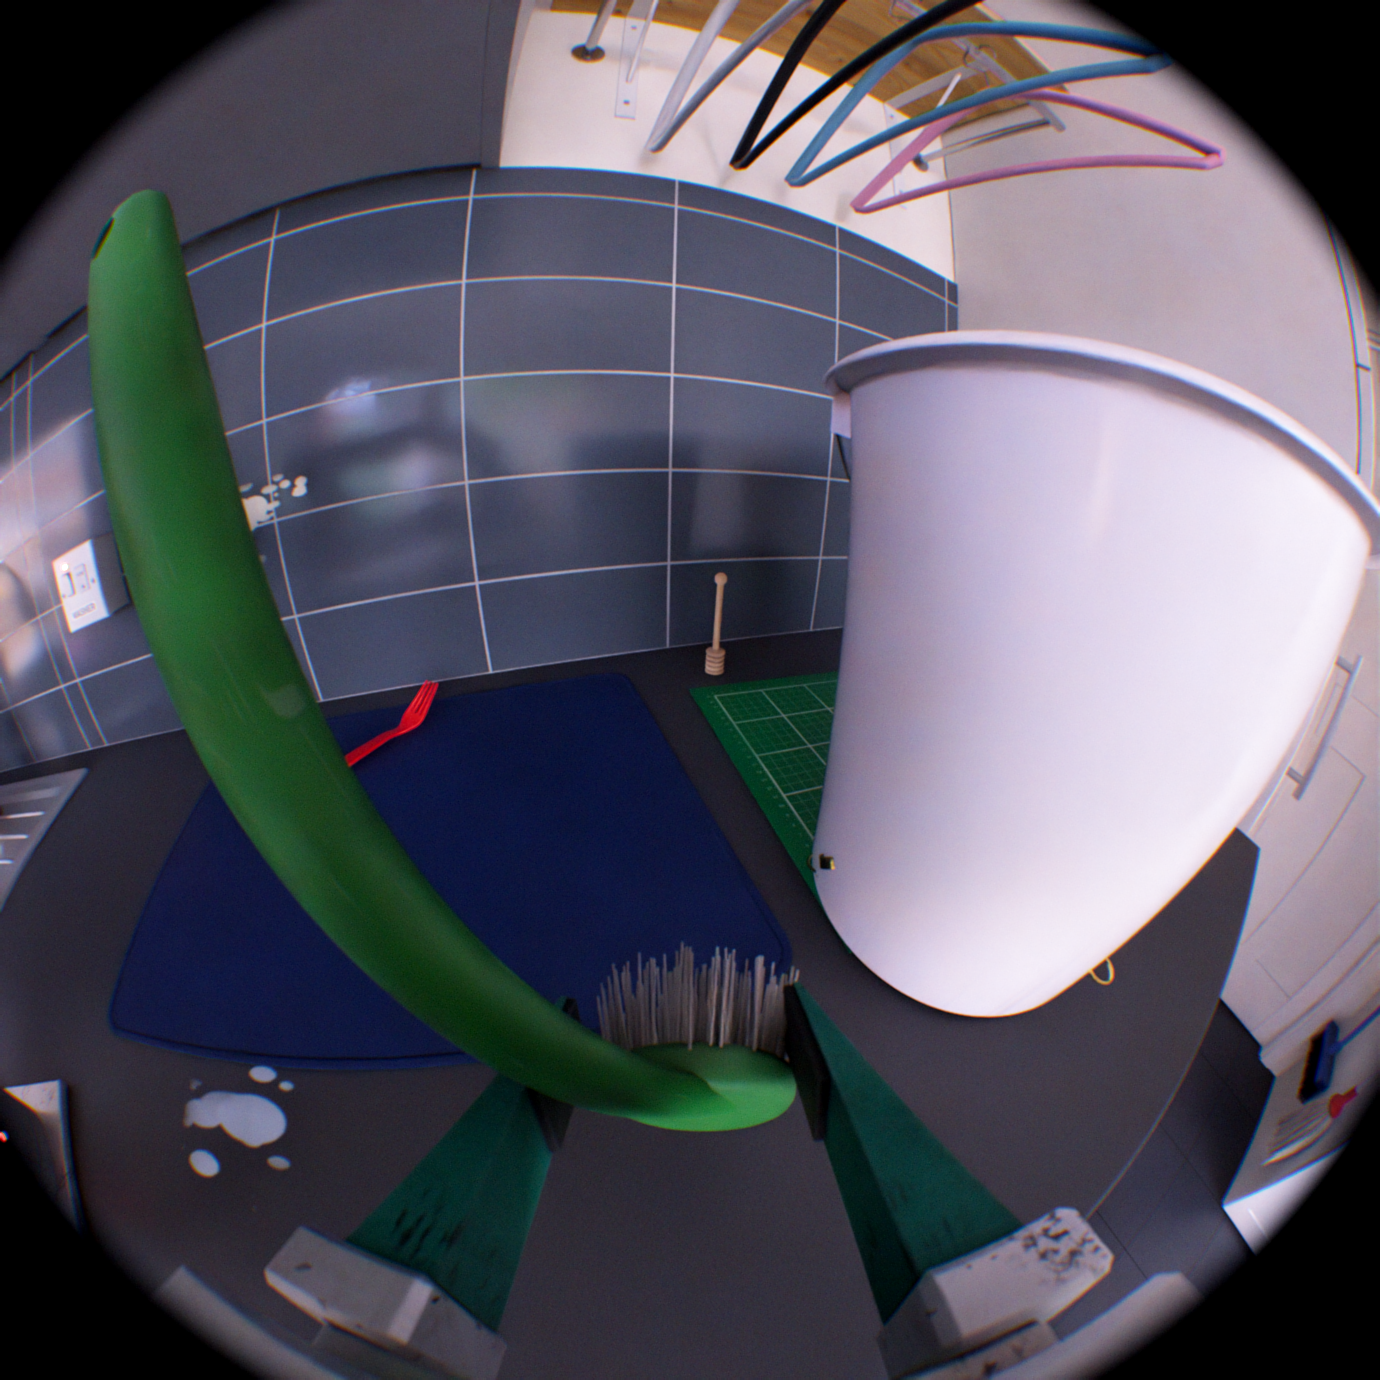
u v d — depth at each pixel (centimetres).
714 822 30.0
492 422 36.6
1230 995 50.5
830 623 62.4
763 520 51.4
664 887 25.2
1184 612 6.1
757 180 29.6
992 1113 11.7
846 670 19.3
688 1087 6.2
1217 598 5.3
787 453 48.1
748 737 38.8
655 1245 8.5
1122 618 7.4
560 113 19.6
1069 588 8.3
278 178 10.6
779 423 46.0
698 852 27.7
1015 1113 11.2
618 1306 5.8
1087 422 6.3
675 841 28.4
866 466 14.5
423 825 28.2
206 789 27.4
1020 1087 12.3
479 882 24.6
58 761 23.7
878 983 19.3
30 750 20.1
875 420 12.9
